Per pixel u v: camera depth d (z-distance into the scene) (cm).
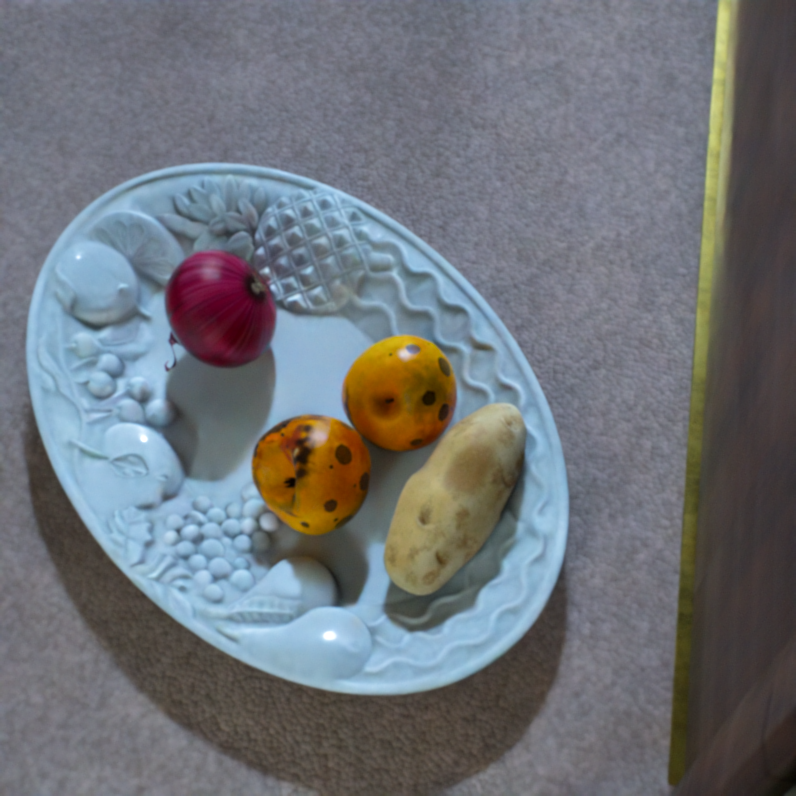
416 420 90.8
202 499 93.8
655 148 108.4
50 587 92.9
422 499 88.1
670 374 99.7
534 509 90.9
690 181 107.0
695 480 95.8
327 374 98.9
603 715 89.0
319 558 92.8
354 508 90.0
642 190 106.7
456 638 87.4
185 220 101.9
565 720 88.8
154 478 92.8
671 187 106.8
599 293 102.7
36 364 95.3
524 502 91.7
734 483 80.3
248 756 87.9
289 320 100.8
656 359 100.3
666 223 105.4
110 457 93.2
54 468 91.9
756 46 94.8
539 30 113.6
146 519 91.5
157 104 110.5
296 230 100.7
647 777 87.3
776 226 77.5
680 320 101.7
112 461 93.0
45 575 93.3
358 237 100.1
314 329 100.5
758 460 73.7
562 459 92.0
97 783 87.3
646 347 100.7
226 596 89.1
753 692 62.6
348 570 92.4
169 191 101.9
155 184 102.1
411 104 110.4
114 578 93.1
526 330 101.4
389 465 95.7
